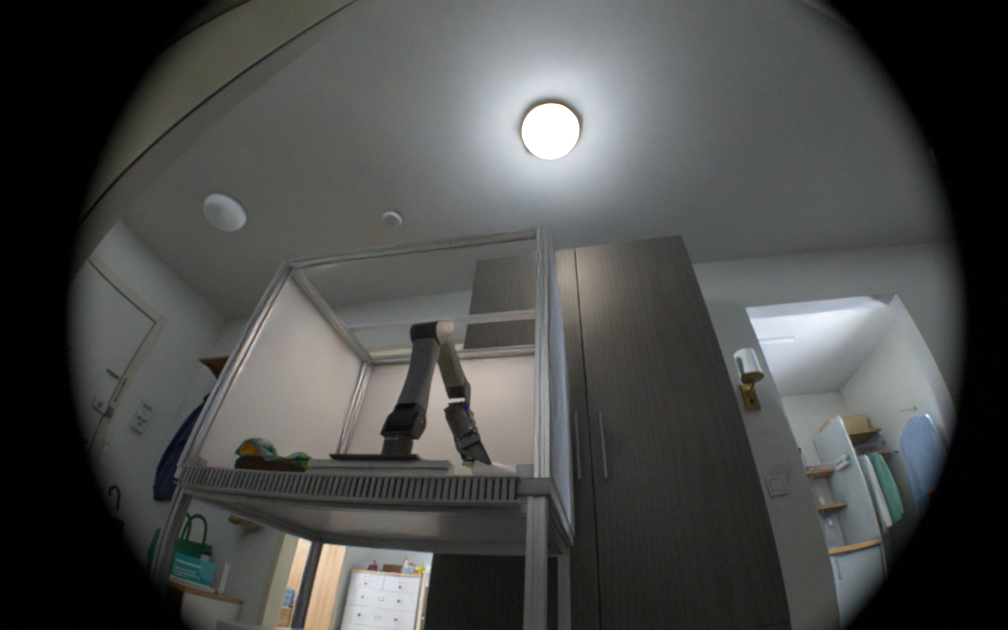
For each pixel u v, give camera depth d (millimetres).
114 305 2256
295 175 2101
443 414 1447
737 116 1747
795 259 2362
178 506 741
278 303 1180
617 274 1895
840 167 1891
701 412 1389
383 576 4175
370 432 1454
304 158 2017
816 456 3461
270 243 2511
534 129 1773
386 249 1145
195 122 510
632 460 1338
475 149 1965
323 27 832
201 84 477
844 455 2961
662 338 1618
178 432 2380
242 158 2010
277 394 1143
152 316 2536
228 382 938
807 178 1967
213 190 2174
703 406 1401
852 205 2067
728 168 1968
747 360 1852
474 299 1994
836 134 1752
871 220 2132
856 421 3260
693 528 1162
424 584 3950
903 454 2647
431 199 2213
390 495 650
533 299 1908
